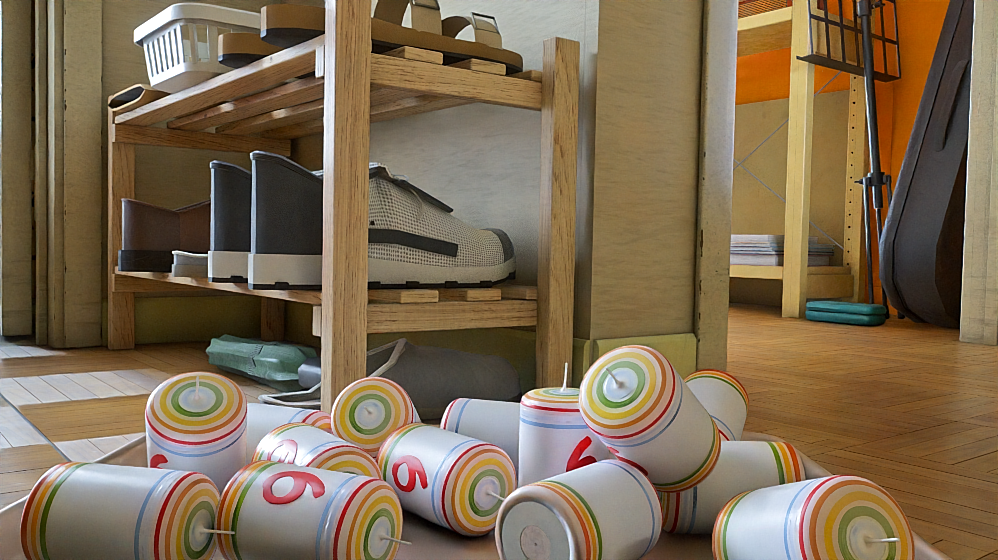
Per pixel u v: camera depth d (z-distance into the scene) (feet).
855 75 7.253
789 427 2.586
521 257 3.036
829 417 2.754
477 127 3.235
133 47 4.179
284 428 1.655
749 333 5.456
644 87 2.866
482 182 3.213
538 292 2.732
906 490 1.926
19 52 4.233
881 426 2.629
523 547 1.290
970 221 5.138
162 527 1.234
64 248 4.007
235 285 2.795
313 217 2.372
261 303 4.492
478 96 2.564
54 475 1.313
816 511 1.081
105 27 4.097
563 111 2.688
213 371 3.436
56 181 3.993
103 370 3.400
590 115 2.754
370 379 1.760
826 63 6.689
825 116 7.784
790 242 6.771
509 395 2.753
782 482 1.524
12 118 4.230
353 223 2.254
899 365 4.056
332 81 2.214
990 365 4.132
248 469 1.358
